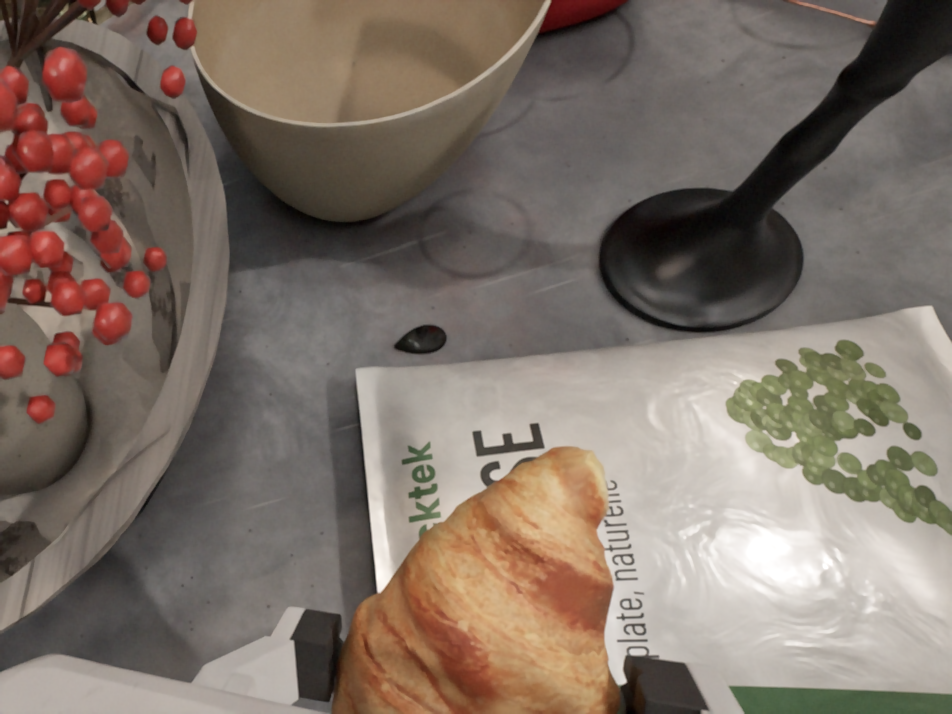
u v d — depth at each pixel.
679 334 0.313
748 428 0.242
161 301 0.365
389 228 0.372
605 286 0.330
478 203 0.364
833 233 0.313
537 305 0.335
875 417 0.240
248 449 0.346
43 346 0.291
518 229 0.353
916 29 0.198
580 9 0.369
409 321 0.349
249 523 0.332
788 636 0.221
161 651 0.320
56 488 0.358
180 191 0.306
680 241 0.304
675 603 0.230
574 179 0.355
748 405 0.247
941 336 0.270
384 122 0.252
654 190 0.342
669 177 0.342
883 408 0.242
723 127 0.345
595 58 0.378
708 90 0.354
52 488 0.358
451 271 0.353
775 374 0.252
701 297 0.306
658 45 0.371
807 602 0.222
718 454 0.240
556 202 0.353
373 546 0.294
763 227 0.289
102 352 0.381
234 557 0.327
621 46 0.377
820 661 0.219
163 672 0.316
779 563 0.225
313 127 0.259
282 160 0.289
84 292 0.108
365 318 0.356
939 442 0.238
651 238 0.317
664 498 0.239
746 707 0.224
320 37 0.370
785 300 0.307
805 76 0.344
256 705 0.108
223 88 0.344
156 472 0.220
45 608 0.342
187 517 0.341
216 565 0.328
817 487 0.231
